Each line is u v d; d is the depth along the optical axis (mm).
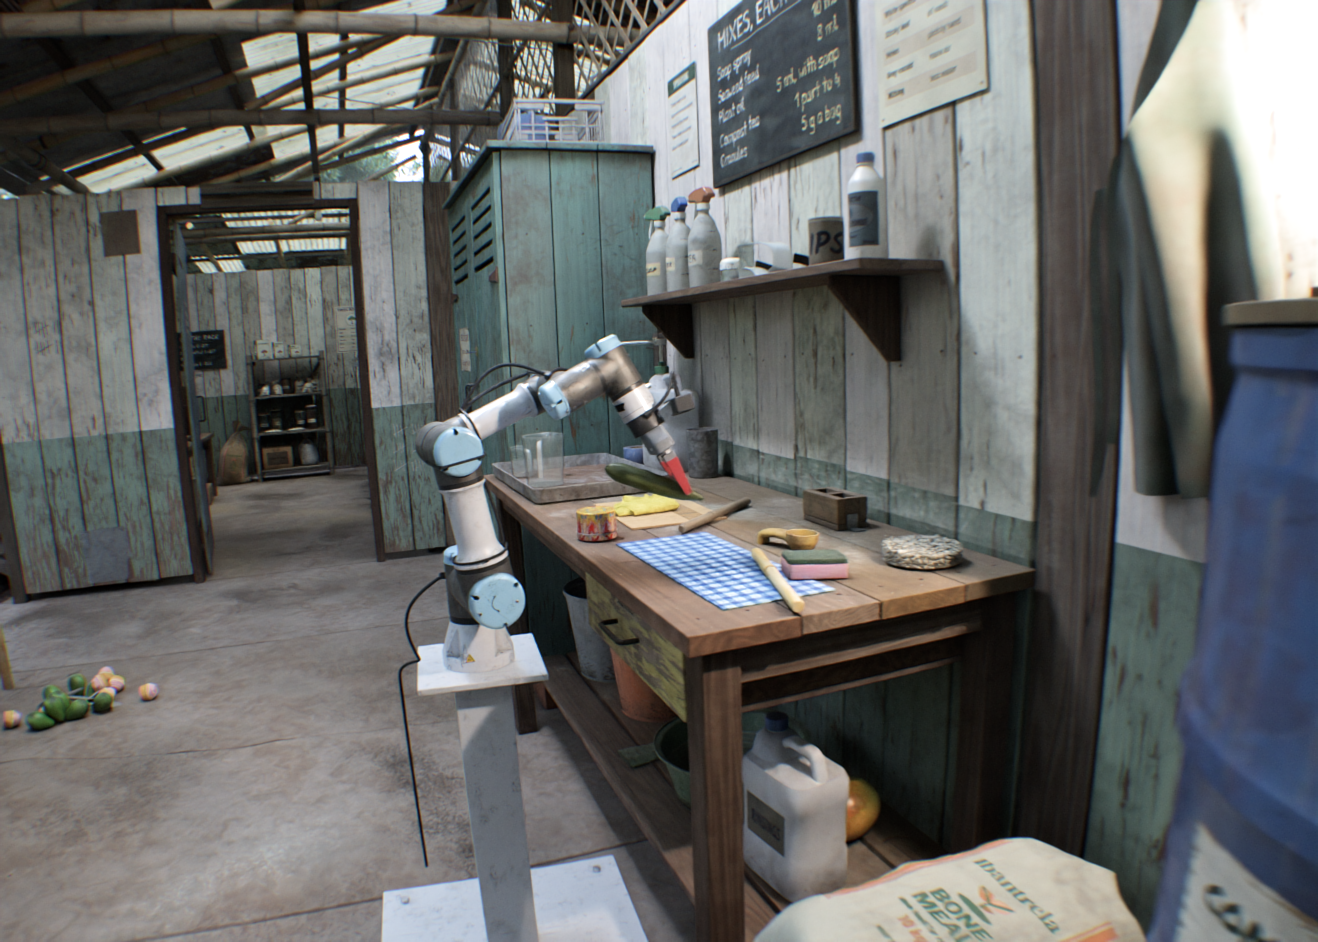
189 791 2228
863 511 1634
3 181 5006
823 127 1711
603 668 2418
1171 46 920
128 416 4227
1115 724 1182
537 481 2348
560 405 1333
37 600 4179
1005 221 1294
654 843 1616
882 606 1183
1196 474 948
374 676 3111
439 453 1245
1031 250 1251
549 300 2583
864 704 1828
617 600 1438
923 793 1647
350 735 2610
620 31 2941
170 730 2622
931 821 1628
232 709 2803
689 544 1549
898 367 1603
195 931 1633
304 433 8562
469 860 1933
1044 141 1194
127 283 4126
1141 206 933
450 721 2713
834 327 1795
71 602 4138
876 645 1244
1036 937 882
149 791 2214
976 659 1338
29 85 3919
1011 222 1282
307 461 8559
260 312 8398
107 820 2050
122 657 3311
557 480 2351
